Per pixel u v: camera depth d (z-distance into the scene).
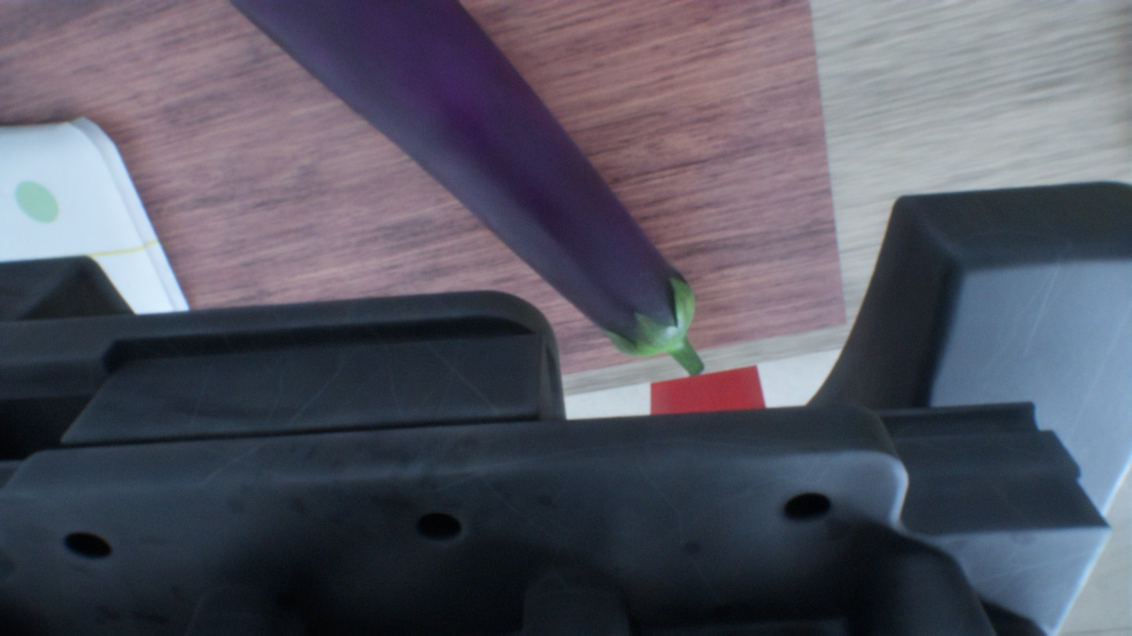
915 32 0.223
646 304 0.232
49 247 0.273
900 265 0.060
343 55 0.200
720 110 0.239
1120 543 1.274
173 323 0.051
